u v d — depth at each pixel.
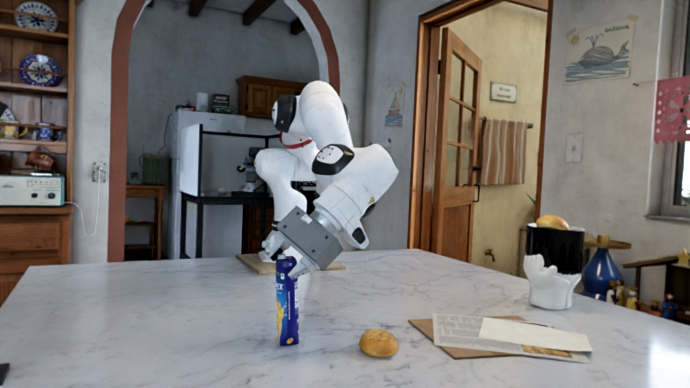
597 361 0.875
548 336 0.985
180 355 0.819
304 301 1.182
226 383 0.721
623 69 1.774
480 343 0.927
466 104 3.469
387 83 3.240
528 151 4.312
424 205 2.989
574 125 1.951
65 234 2.334
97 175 2.701
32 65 2.557
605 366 0.854
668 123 1.618
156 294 1.191
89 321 0.974
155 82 5.423
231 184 5.026
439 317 1.084
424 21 2.891
